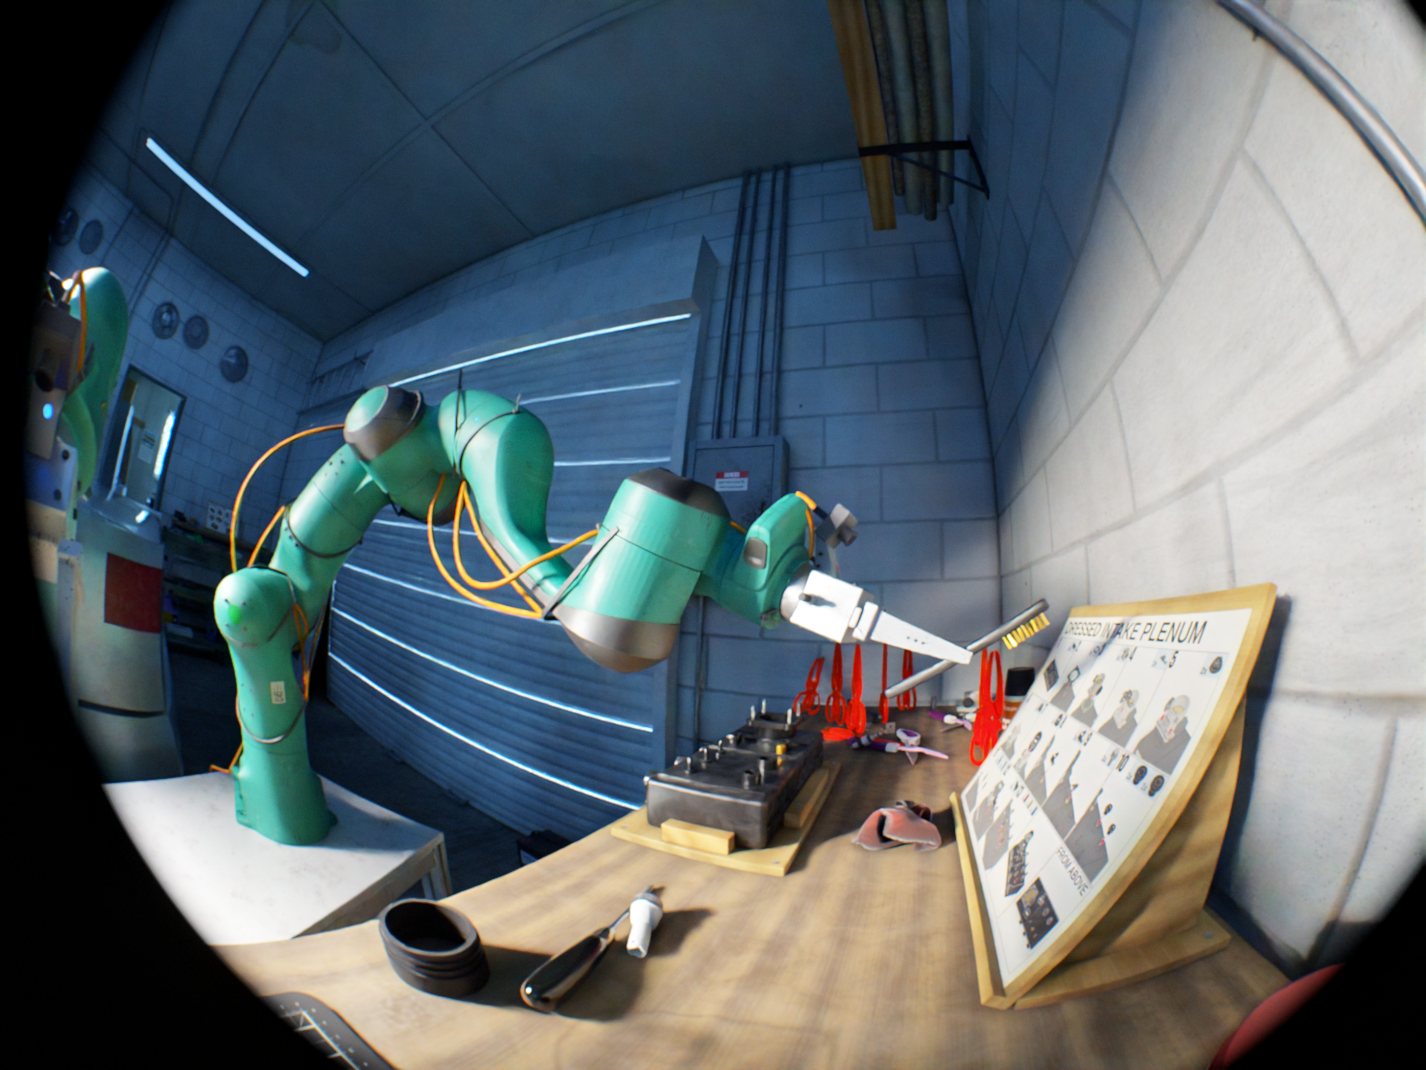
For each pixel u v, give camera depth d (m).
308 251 2.371
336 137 1.545
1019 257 0.961
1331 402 0.162
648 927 0.226
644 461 1.886
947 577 1.476
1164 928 0.125
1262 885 0.099
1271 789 0.149
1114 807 0.208
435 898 0.355
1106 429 0.594
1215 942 0.083
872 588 1.528
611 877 0.310
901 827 0.407
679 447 1.794
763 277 2.038
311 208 1.979
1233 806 0.185
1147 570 0.456
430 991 0.077
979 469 1.567
